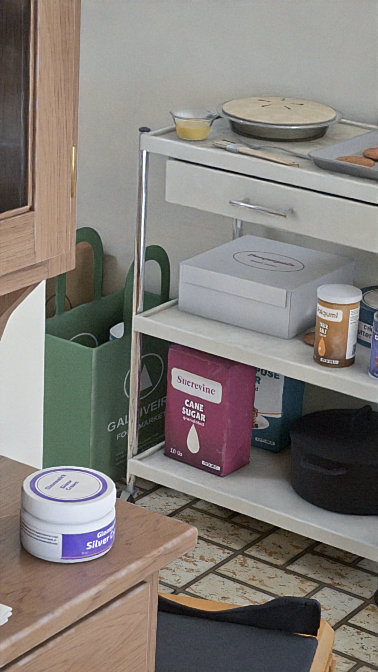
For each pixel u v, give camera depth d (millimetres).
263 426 3520
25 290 1603
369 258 3489
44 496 1520
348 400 3616
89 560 1536
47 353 3560
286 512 3269
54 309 3788
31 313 2037
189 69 3632
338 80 3421
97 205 3887
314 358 3164
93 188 3881
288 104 3293
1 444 2051
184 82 3649
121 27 3710
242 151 3126
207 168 3131
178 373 3402
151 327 3315
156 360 3687
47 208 1494
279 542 3440
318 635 2524
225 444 3375
